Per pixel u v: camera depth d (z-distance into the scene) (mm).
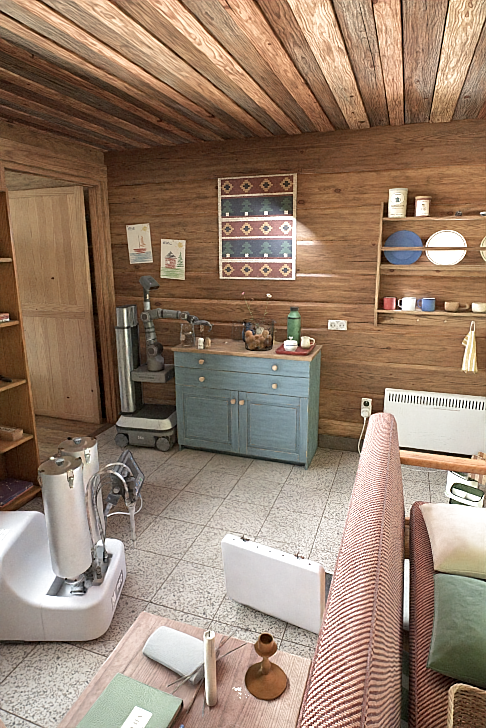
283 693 945
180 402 3355
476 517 1622
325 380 3379
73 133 2969
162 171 3438
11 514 2007
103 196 3585
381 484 1330
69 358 3948
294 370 3001
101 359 4025
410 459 1947
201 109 2496
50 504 1657
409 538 1833
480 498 2496
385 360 3198
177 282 3607
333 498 2797
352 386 3320
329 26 1554
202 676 981
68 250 3698
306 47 1738
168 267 3598
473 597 1251
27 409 2689
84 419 4042
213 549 2329
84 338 3843
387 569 1043
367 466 1447
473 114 2614
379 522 1146
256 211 3256
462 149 2752
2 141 2647
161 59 1821
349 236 3092
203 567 2196
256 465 3235
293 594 1728
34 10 1419
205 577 2128
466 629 1148
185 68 1918
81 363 3915
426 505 1784
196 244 3483
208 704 918
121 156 3523
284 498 2803
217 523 2552
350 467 3192
